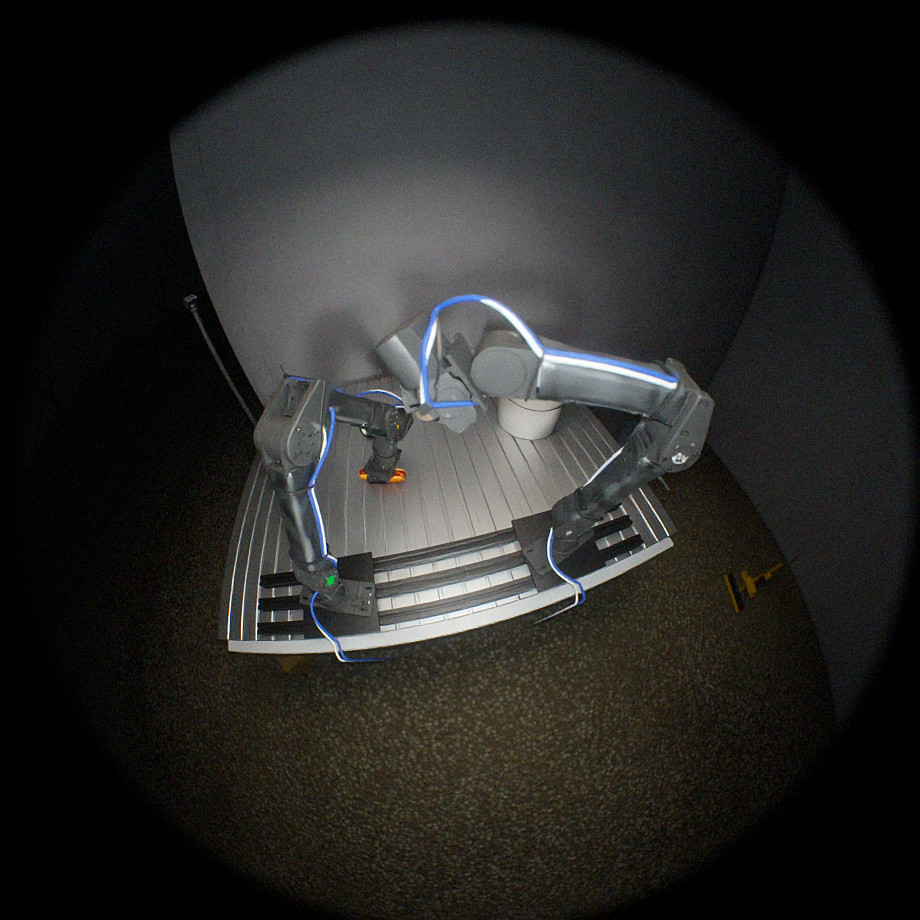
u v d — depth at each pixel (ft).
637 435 1.017
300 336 3.078
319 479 2.443
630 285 3.487
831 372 1.842
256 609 1.584
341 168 1.438
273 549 1.941
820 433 2.614
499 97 0.889
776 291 2.583
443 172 1.802
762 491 4.914
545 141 1.461
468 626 1.640
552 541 1.681
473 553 1.978
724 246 2.474
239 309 2.344
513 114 1.119
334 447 2.746
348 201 1.836
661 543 1.954
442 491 2.345
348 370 3.811
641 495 2.280
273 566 1.841
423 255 2.718
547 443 2.722
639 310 3.951
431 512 2.210
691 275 3.225
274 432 0.893
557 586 1.794
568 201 2.251
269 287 2.328
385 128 1.131
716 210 1.828
